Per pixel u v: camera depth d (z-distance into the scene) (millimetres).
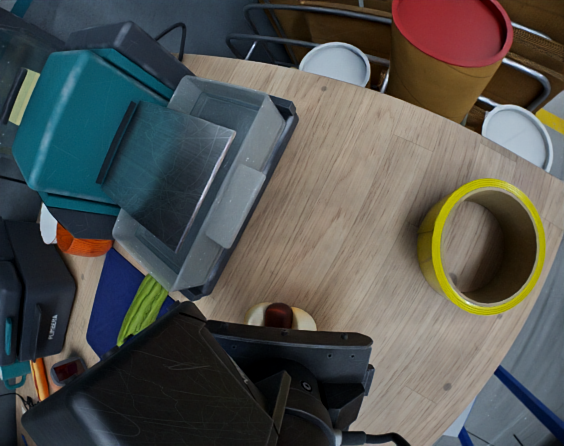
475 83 187
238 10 747
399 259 182
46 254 411
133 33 169
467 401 127
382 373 173
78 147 184
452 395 136
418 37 203
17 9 311
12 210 502
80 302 396
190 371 58
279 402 73
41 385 442
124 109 201
